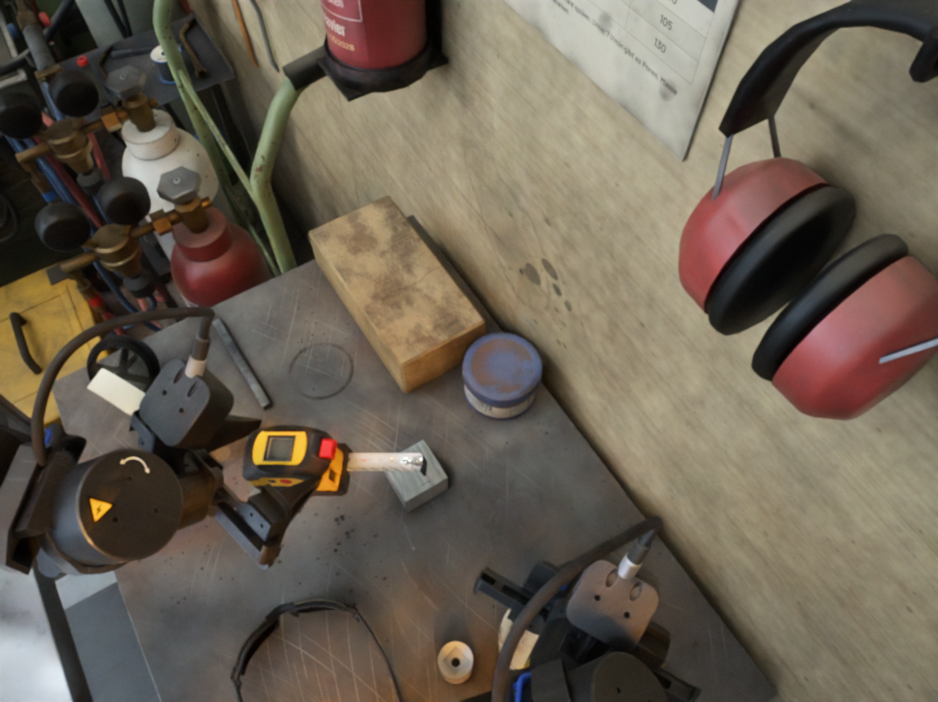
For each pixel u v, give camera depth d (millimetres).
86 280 955
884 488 421
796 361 318
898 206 325
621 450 750
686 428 605
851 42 307
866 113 317
